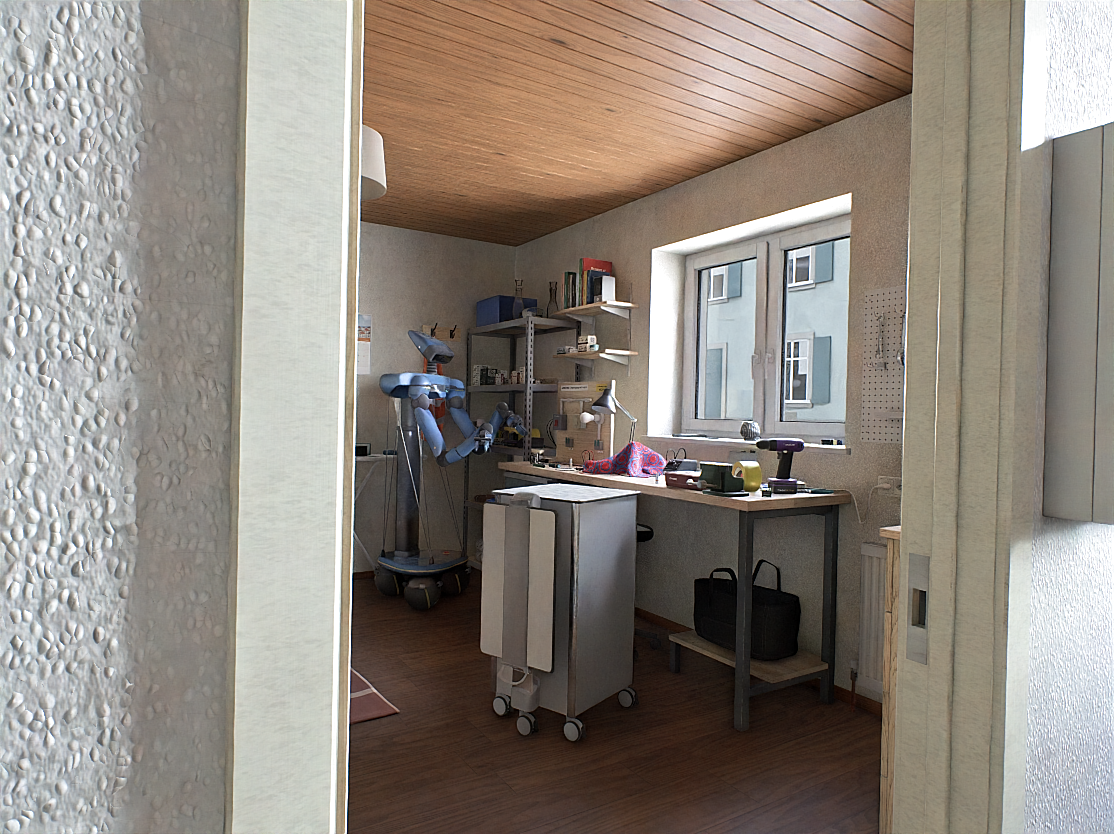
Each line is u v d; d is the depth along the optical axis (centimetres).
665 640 370.8
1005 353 91.5
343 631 59.9
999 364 91.8
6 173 37.1
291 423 43.5
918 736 100.2
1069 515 95.6
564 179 386.4
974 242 94.7
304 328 43.8
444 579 443.9
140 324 40.5
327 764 45.1
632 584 285.4
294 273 43.5
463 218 469.6
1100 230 93.2
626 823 204.1
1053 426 97.4
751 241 377.0
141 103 40.3
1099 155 93.3
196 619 42.3
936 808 96.6
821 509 288.8
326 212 44.4
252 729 42.7
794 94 278.6
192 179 41.7
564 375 485.1
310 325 44.0
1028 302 92.4
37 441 38.0
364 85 279.5
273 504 43.1
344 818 60.2
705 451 368.2
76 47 38.6
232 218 42.9
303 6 43.4
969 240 95.2
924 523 99.9
